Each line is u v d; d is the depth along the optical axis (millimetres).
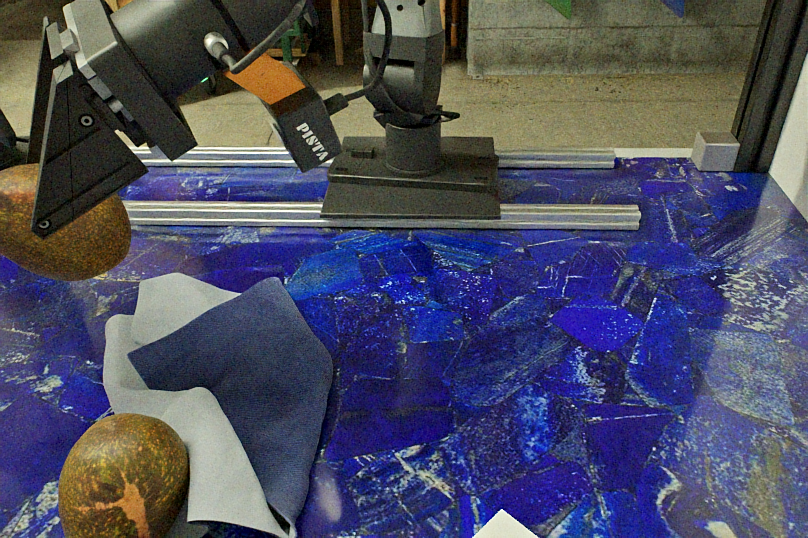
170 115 374
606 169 821
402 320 604
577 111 3169
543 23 3386
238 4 378
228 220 736
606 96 3304
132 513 388
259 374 532
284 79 430
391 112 706
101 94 364
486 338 582
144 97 362
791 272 645
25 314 626
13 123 3242
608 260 669
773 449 480
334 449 490
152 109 368
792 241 687
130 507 387
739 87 3348
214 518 390
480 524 438
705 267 655
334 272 666
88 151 379
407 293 636
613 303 615
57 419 521
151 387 525
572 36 3414
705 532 429
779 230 703
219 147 854
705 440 488
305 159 447
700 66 3502
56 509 456
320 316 612
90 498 384
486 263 671
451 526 438
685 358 556
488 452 484
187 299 593
